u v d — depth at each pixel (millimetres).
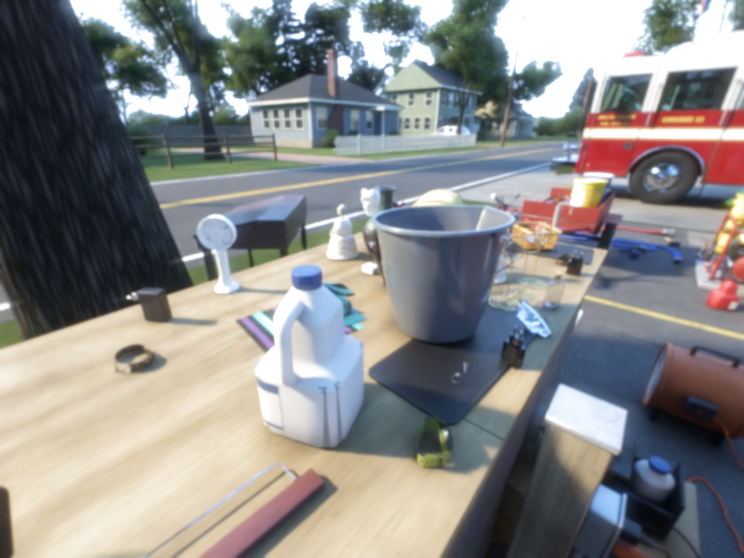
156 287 2371
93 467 495
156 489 465
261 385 511
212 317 890
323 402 482
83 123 1902
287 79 44024
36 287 2004
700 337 2465
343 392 497
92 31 42699
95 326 848
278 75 47776
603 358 2233
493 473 768
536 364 717
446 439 501
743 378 1524
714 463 1530
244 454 516
